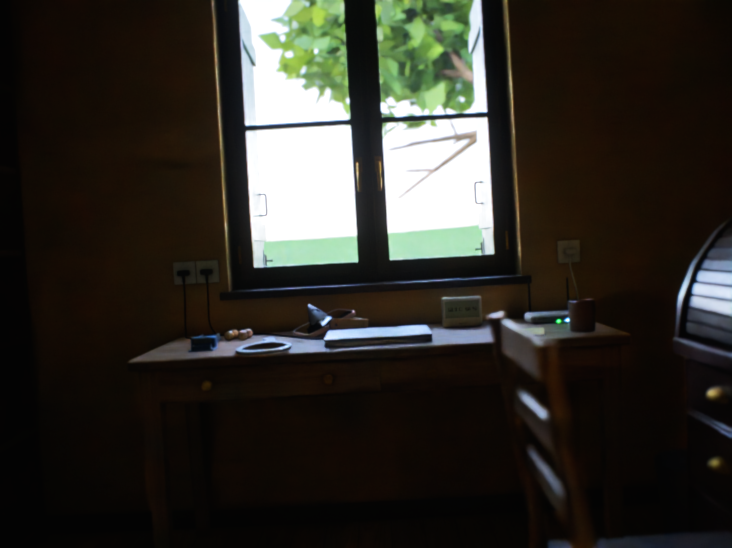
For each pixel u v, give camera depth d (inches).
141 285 107.01
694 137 105.65
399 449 107.69
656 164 105.84
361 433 107.64
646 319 106.72
